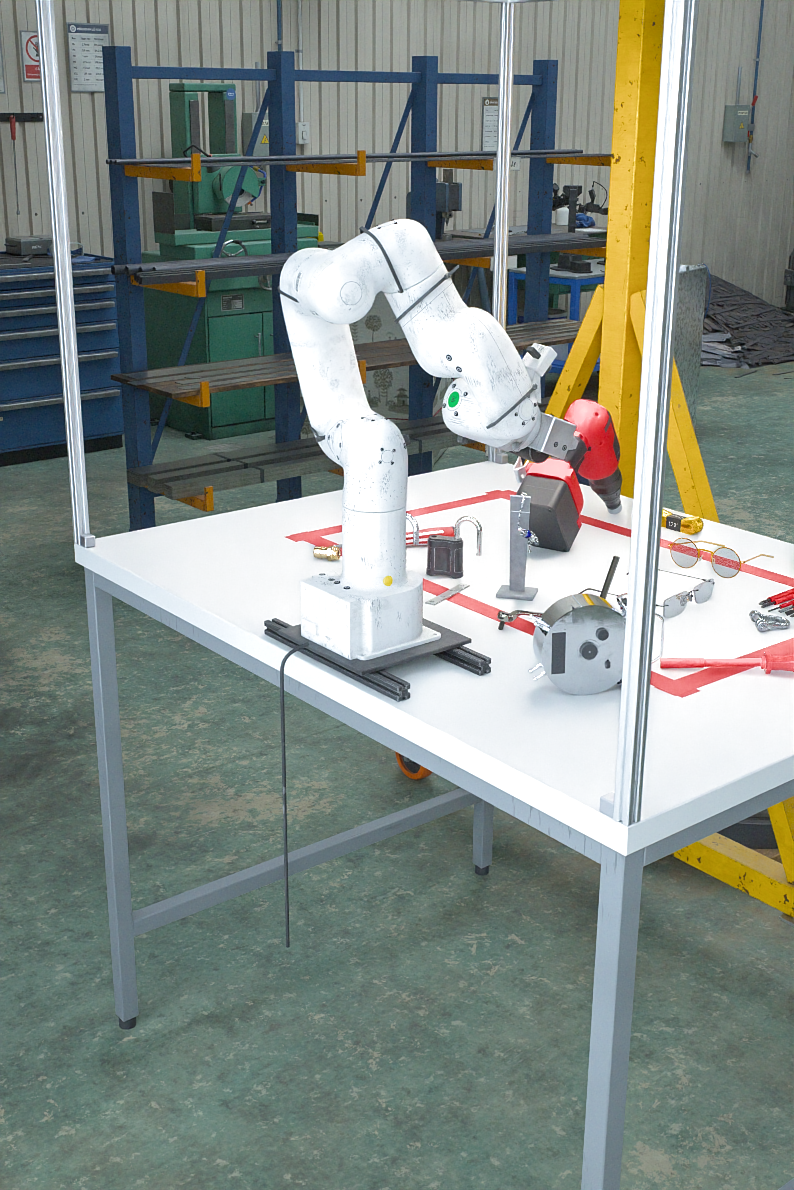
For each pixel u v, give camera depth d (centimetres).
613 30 892.7
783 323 936.0
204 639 200.1
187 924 286.2
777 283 1067.3
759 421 741.6
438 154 544.2
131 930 248.2
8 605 465.3
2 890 298.0
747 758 153.0
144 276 453.5
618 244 260.2
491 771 153.2
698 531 231.9
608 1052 148.9
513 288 782.1
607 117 909.0
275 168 516.4
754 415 755.8
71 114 681.1
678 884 302.1
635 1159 223.5
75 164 688.6
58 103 203.2
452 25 811.6
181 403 704.8
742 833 301.9
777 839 261.0
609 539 229.2
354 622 170.9
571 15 867.1
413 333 168.0
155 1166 221.3
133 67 469.2
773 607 198.9
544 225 602.9
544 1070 243.9
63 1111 233.2
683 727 160.5
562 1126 230.6
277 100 507.1
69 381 215.7
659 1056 247.7
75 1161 222.2
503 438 171.8
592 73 890.7
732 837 302.6
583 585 207.4
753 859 269.1
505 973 270.9
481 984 267.5
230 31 723.3
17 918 287.9
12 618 453.7
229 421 695.5
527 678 173.8
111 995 263.4
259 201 760.1
